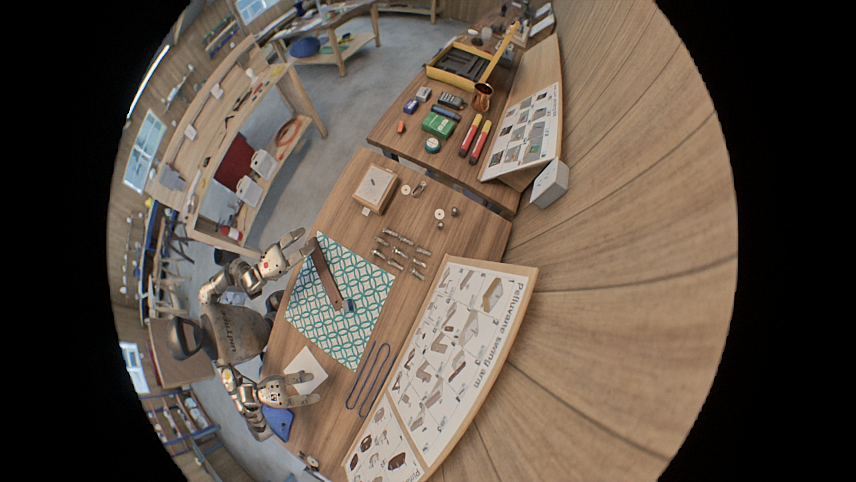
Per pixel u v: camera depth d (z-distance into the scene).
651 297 0.086
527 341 0.296
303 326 0.562
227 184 1.179
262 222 1.557
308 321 0.566
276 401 0.288
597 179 0.241
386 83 1.907
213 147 0.739
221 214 1.582
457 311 0.454
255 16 1.197
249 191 1.140
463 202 0.655
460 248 0.624
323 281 0.574
